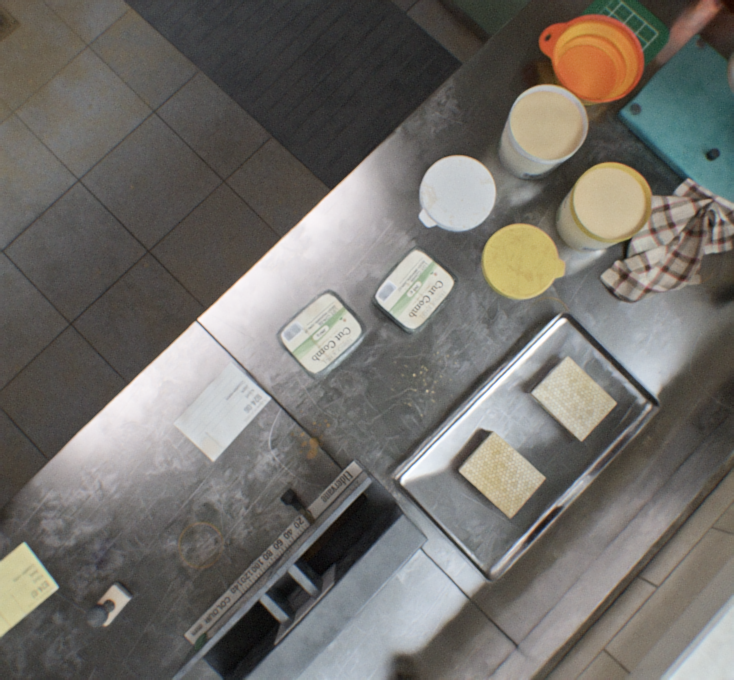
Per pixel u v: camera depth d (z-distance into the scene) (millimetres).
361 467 885
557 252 947
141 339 1771
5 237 1794
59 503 883
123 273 1791
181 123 1849
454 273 939
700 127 954
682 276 929
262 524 887
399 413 911
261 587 758
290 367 915
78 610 866
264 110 1854
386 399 913
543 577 890
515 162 916
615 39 952
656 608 726
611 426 913
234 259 1806
